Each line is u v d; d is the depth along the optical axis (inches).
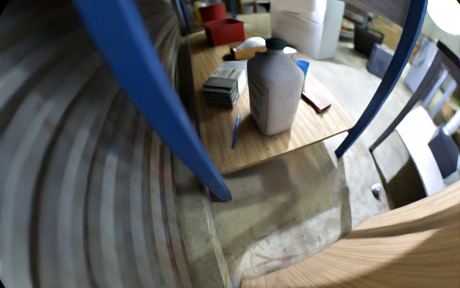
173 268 10.02
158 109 6.01
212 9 39.48
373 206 17.18
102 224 5.82
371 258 6.12
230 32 35.99
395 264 3.09
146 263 7.43
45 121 2.72
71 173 4.44
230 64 23.85
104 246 5.07
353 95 32.08
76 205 4.00
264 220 20.69
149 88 4.99
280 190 22.77
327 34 34.22
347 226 17.07
